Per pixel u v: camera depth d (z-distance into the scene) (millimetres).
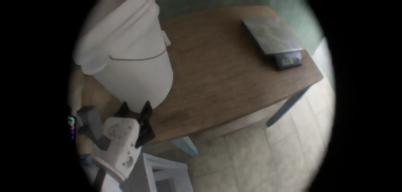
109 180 136
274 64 508
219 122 428
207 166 1115
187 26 689
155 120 448
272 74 496
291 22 981
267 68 512
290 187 888
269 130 1202
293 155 1035
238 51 566
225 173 1070
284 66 485
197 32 652
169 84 486
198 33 647
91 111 129
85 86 581
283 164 1017
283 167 1003
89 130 129
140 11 226
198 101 469
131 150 186
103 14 316
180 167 823
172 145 996
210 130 1030
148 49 303
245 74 505
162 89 445
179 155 1181
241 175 1041
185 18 736
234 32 634
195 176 1079
